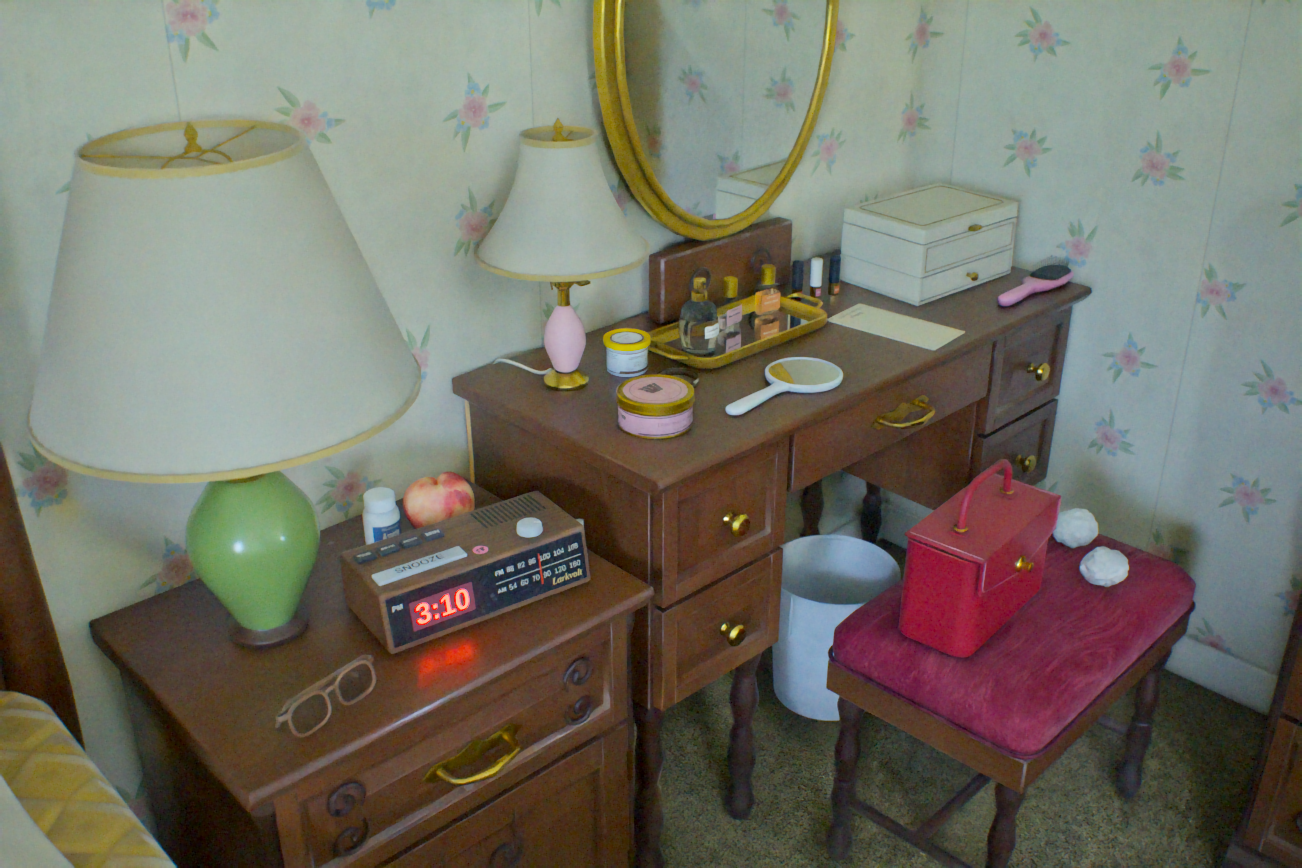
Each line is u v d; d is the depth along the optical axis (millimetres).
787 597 2230
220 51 1485
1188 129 2109
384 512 1631
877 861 2001
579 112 1896
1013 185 2389
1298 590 2212
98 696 1646
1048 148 2311
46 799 1245
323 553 1665
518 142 1835
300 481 1761
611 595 1576
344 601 1563
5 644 1446
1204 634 2377
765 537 1807
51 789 1258
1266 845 1867
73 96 1385
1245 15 1984
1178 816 2086
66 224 1225
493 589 1518
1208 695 2379
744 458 1711
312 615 1535
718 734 2284
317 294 1241
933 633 1732
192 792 1486
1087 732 2284
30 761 1296
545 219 1664
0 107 1336
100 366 1192
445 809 1484
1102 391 2383
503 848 1576
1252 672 2313
